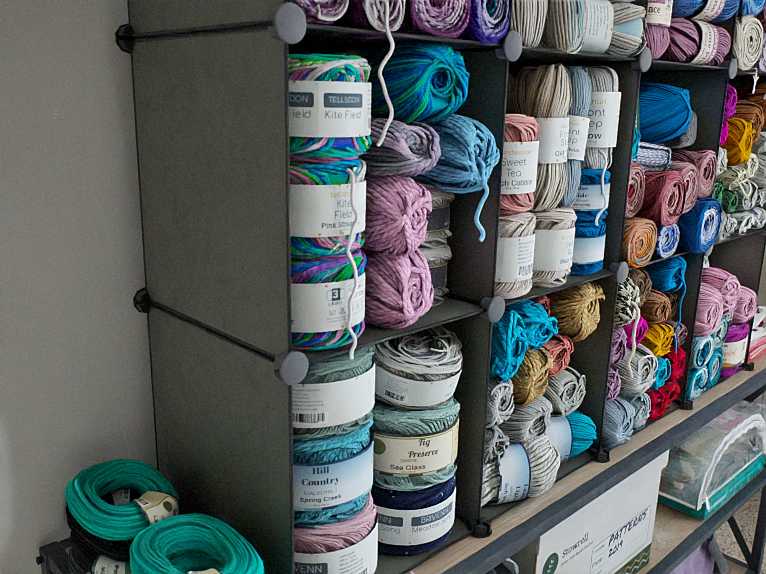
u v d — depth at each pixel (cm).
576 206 102.6
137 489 86.2
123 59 88.7
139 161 84.0
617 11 94.5
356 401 74.7
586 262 104.2
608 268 109.9
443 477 89.1
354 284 70.6
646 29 101.8
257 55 63.9
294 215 67.6
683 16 109.5
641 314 123.7
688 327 133.8
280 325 68.1
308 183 67.1
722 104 123.1
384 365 84.3
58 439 92.6
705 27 112.2
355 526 78.2
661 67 121.1
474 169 79.8
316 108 64.9
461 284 91.5
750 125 130.6
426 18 71.1
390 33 67.5
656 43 102.6
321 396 72.5
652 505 131.5
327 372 72.3
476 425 93.5
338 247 69.7
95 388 94.7
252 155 67.0
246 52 65.1
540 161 92.1
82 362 92.8
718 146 124.7
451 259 92.0
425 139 75.7
